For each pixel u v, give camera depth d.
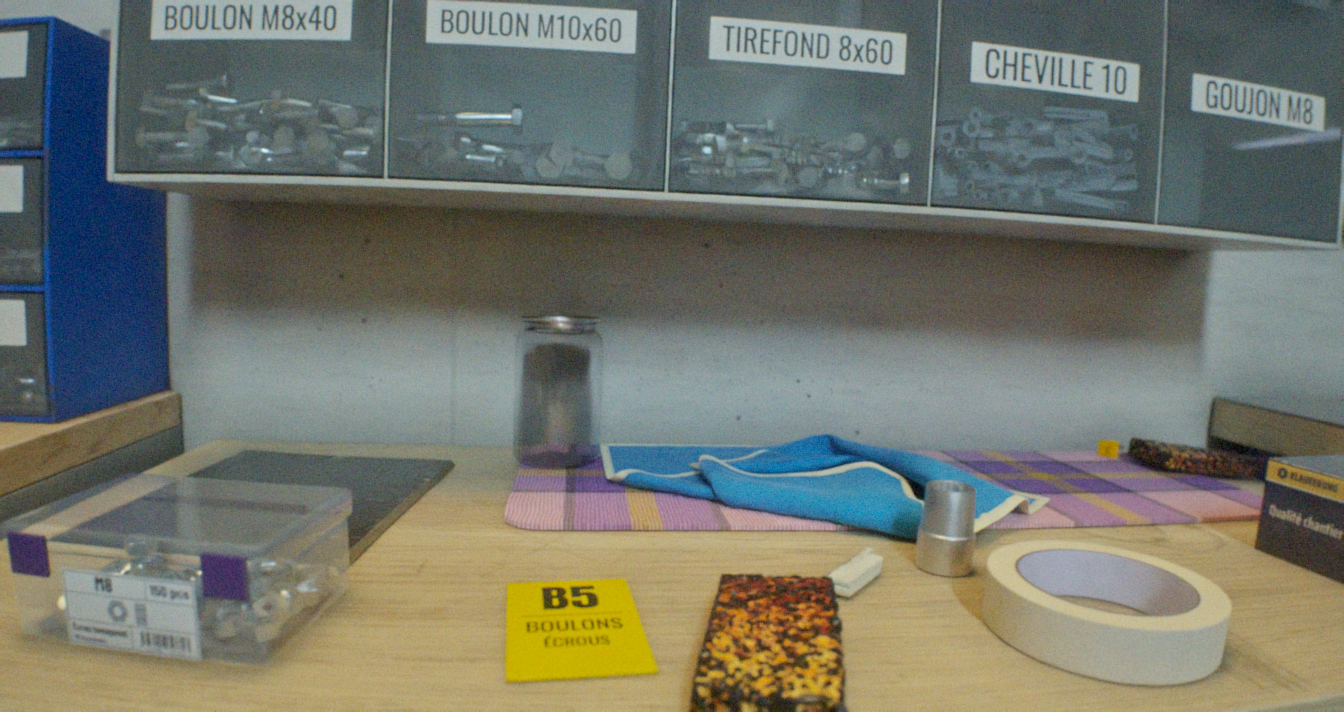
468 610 0.332
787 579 0.338
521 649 0.296
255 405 0.624
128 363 0.549
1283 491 0.419
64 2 0.567
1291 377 0.715
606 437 0.655
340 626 0.309
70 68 0.457
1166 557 0.425
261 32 0.437
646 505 0.481
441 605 0.336
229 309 0.612
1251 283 0.698
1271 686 0.274
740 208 0.507
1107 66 0.489
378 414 0.635
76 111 0.468
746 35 0.465
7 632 0.272
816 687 0.250
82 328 0.491
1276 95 0.503
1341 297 0.711
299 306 0.618
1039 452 0.683
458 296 0.629
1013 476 0.592
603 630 0.315
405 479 0.512
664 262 0.642
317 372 0.626
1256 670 0.288
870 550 0.397
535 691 0.270
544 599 0.343
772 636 0.284
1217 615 0.288
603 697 0.268
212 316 0.612
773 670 0.258
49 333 0.457
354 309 0.622
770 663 0.264
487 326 0.634
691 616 0.337
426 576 0.366
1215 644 0.283
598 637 0.309
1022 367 0.684
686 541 0.431
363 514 0.436
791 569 0.396
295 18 0.438
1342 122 0.514
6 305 0.451
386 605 0.332
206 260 0.606
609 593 0.352
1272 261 0.697
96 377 0.509
